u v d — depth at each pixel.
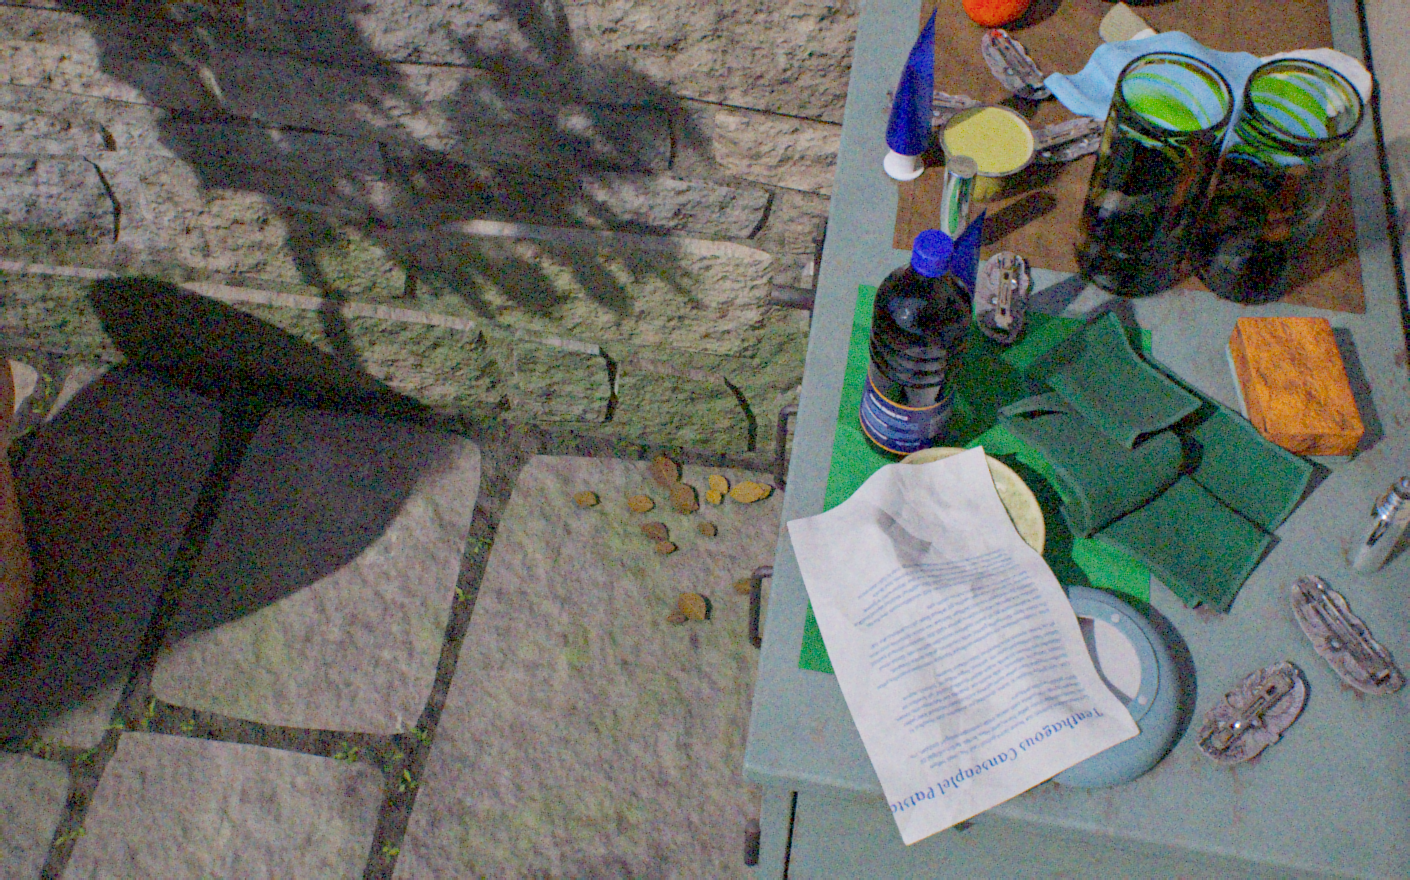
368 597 2.021
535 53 1.678
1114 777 0.853
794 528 0.961
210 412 2.201
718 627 1.998
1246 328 1.019
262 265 2.024
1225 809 0.854
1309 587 0.924
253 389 2.227
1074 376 1.006
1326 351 1.008
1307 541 0.959
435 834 1.830
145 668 1.959
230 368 2.229
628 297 1.944
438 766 1.881
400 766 1.882
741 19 1.592
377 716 1.920
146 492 2.118
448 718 1.920
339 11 1.686
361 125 1.808
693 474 2.143
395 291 2.020
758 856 0.987
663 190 1.799
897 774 0.862
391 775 1.875
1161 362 1.044
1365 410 1.020
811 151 1.711
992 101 1.197
